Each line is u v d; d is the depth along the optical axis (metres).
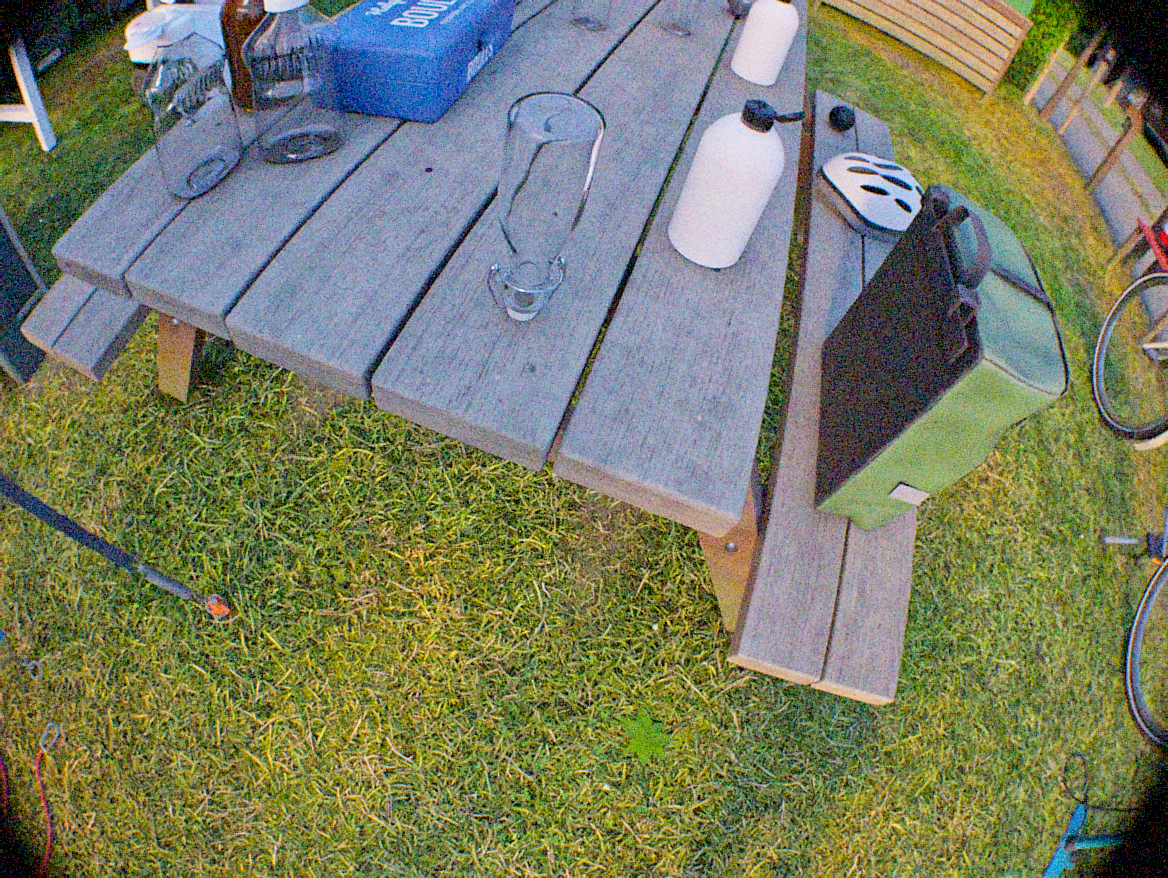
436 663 1.028
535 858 0.882
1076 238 2.453
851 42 2.954
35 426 1.063
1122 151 2.507
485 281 0.487
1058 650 1.202
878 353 0.707
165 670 0.912
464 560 1.127
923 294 0.615
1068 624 1.256
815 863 0.919
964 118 2.797
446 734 0.963
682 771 0.982
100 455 1.077
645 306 0.501
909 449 0.611
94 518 1.005
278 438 1.177
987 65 2.936
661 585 1.164
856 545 0.768
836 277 1.025
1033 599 1.277
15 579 0.888
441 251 0.496
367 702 0.970
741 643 0.684
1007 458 1.491
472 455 1.227
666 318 0.498
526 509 1.190
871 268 1.063
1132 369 1.965
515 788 0.941
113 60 1.874
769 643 0.687
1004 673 1.164
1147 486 1.608
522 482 1.222
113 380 1.165
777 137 0.432
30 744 0.746
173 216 0.483
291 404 1.217
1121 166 4.081
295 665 0.976
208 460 1.126
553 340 0.468
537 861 0.876
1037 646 1.204
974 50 2.895
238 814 0.817
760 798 0.981
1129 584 1.346
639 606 1.130
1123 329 2.120
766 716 1.039
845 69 2.670
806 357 0.913
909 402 0.599
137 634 0.929
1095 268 2.346
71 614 0.901
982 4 2.566
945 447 0.591
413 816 0.886
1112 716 1.119
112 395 1.146
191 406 1.174
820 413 0.854
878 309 0.733
